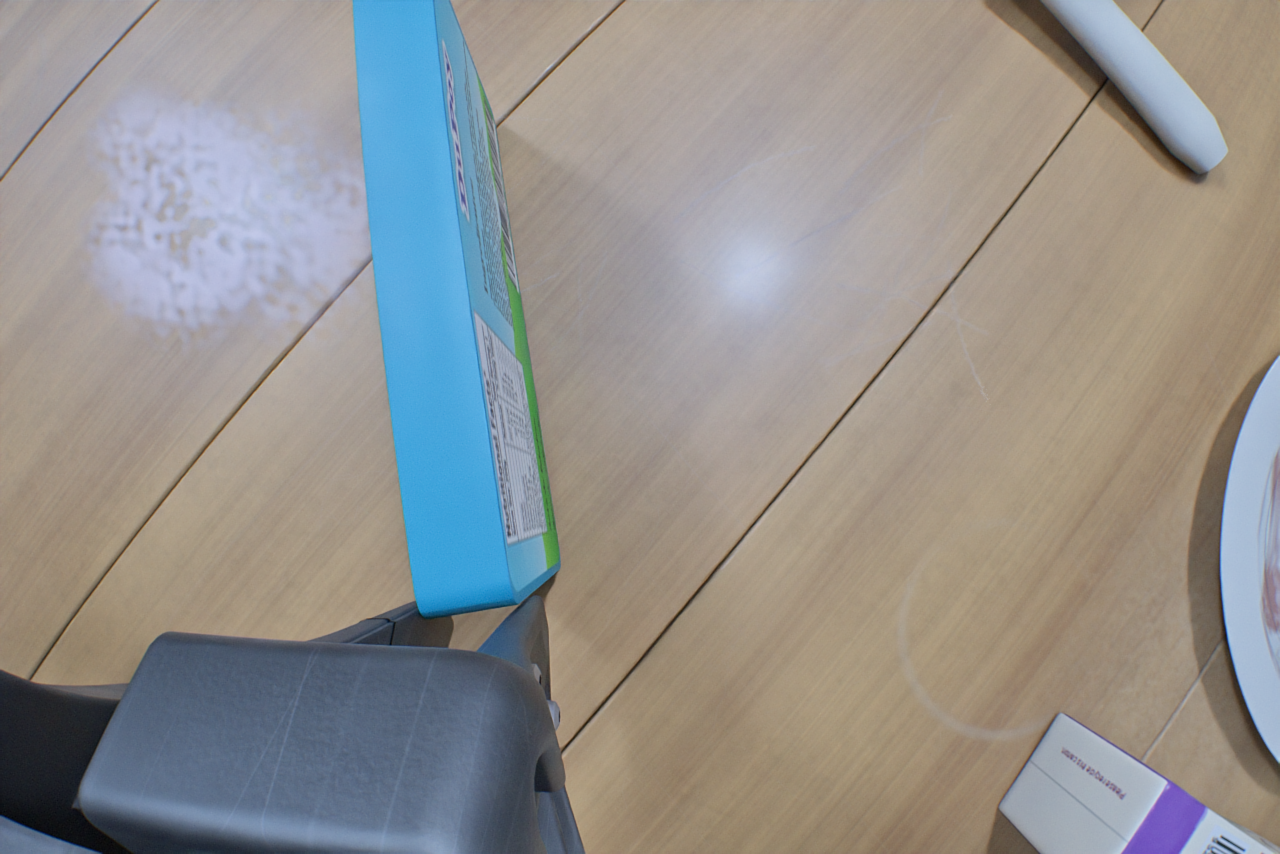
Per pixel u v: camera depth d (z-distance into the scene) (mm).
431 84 136
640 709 196
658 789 194
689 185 215
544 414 206
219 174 215
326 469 205
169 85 220
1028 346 208
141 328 210
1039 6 223
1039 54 221
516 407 165
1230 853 138
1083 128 217
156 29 223
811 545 202
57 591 200
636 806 193
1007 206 214
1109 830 148
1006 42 221
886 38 221
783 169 215
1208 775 192
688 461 205
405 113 135
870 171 215
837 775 194
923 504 203
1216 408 206
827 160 216
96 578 201
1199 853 139
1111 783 157
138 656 198
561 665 198
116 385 208
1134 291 211
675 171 215
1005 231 213
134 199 215
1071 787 169
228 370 208
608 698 198
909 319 209
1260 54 223
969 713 196
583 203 214
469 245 140
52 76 222
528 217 214
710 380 207
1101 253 212
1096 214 214
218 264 212
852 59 220
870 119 217
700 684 197
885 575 201
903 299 210
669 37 221
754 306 210
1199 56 222
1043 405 206
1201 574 200
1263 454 191
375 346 209
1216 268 212
